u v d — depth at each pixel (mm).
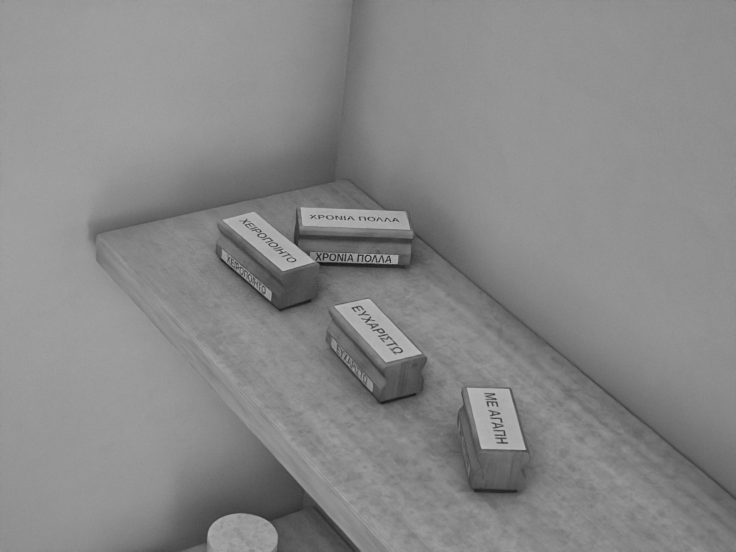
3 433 955
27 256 904
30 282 913
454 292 888
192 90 912
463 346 845
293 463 764
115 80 880
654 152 758
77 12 847
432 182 916
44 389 956
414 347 794
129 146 906
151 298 859
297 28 931
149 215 937
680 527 737
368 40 939
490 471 735
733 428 754
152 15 873
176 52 893
